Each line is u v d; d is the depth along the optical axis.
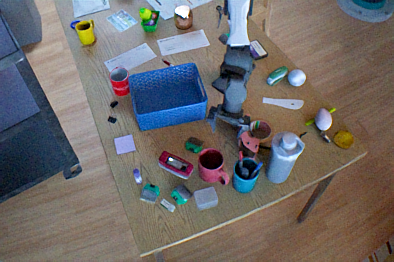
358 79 1.965
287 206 1.623
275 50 1.442
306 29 2.371
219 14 1.689
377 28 2.166
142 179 1.225
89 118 2.391
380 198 1.442
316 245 1.435
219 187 1.122
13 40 1.465
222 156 1.099
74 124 2.390
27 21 2.938
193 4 1.779
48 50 2.997
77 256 1.770
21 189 1.948
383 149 1.611
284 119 1.215
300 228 1.523
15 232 1.956
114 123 1.426
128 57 1.659
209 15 1.704
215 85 1.400
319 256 1.392
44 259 1.802
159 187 1.186
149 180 1.215
